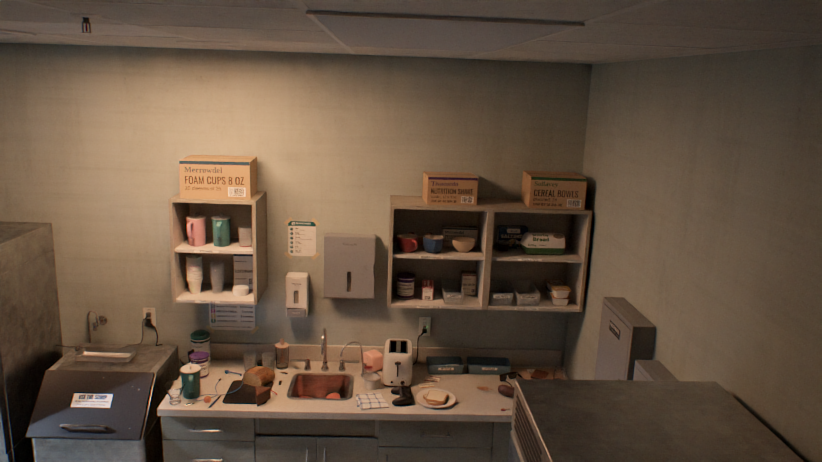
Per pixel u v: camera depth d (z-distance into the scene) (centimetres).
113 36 254.8
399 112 352.5
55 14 164.7
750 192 195.3
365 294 364.0
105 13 158.5
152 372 335.0
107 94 344.6
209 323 374.8
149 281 368.0
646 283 270.8
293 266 369.2
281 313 375.1
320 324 377.4
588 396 189.5
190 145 352.2
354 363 379.3
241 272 356.9
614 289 307.9
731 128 207.1
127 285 368.0
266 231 362.5
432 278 371.6
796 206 173.0
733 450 162.7
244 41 261.1
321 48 297.0
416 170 359.8
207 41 267.5
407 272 370.3
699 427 173.7
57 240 360.9
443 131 355.7
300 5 127.6
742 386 196.3
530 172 351.0
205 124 350.1
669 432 170.6
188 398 329.1
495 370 370.3
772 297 182.6
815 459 161.8
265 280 363.6
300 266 369.4
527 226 367.0
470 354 382.7
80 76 342.1
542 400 186.1
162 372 347.1
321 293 373.3
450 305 345.4
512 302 353.9
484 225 343.7
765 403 184.2
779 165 181.1
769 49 187.1
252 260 355.8
